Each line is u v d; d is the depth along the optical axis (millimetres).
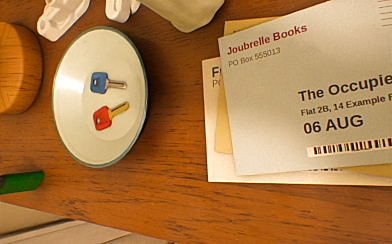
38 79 446
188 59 326
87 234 974
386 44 229
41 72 447
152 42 350
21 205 478
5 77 435
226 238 302
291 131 263
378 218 237
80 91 399
